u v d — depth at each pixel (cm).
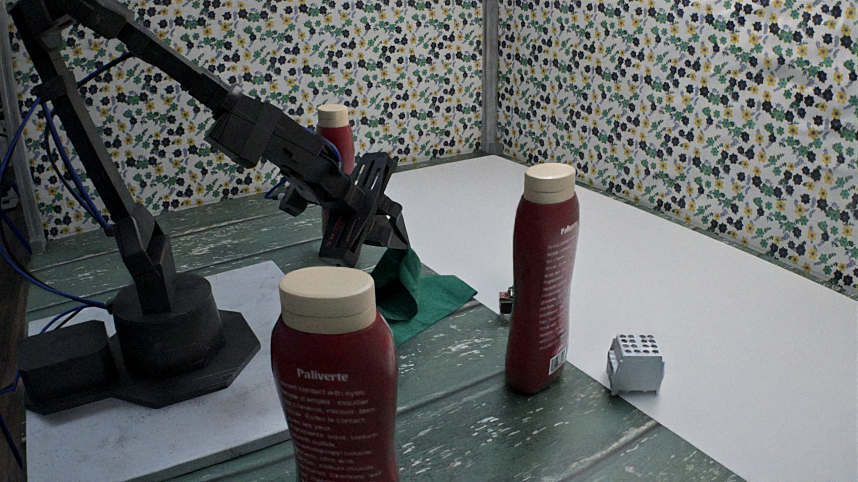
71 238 109.8
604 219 113.5
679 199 112.2
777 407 60.1
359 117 138.2
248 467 55.3
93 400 60.6
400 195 127.6
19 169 98.8
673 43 104.1
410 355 73.3
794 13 81.2
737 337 74.0
